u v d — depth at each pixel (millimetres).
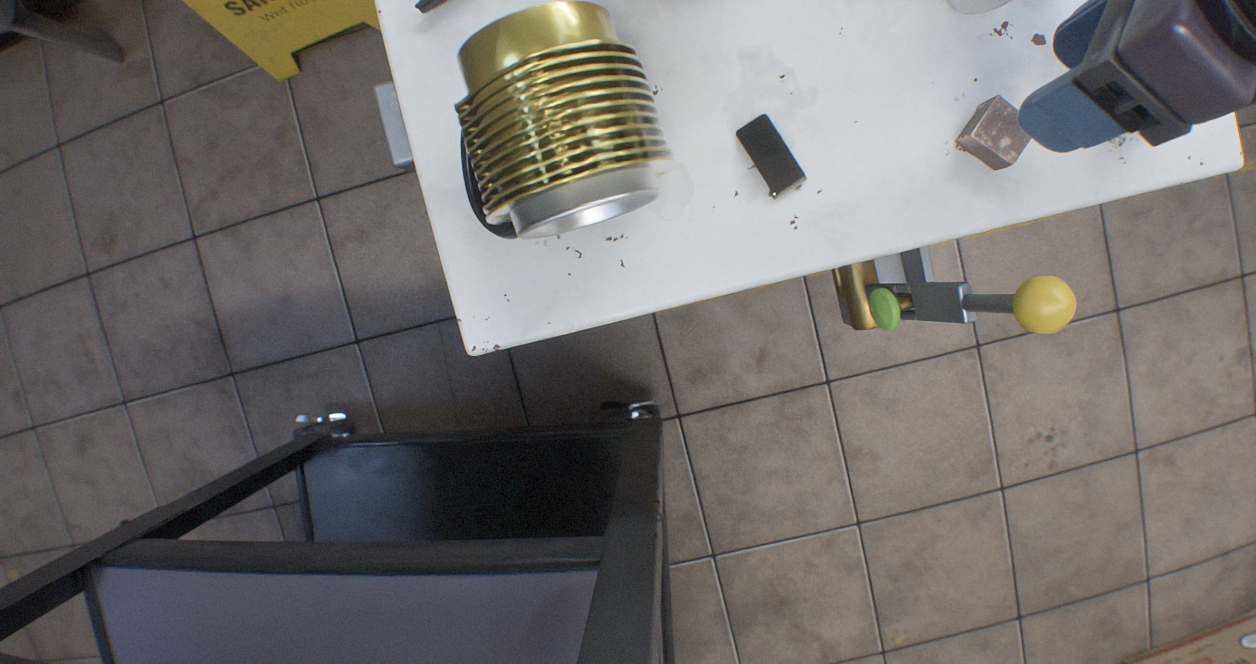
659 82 419
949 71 408
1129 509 1272
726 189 424
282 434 1357
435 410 1331
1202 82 234
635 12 415
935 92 410
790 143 419
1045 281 405
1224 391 1234
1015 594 1308
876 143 415
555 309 439
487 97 334
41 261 1349
